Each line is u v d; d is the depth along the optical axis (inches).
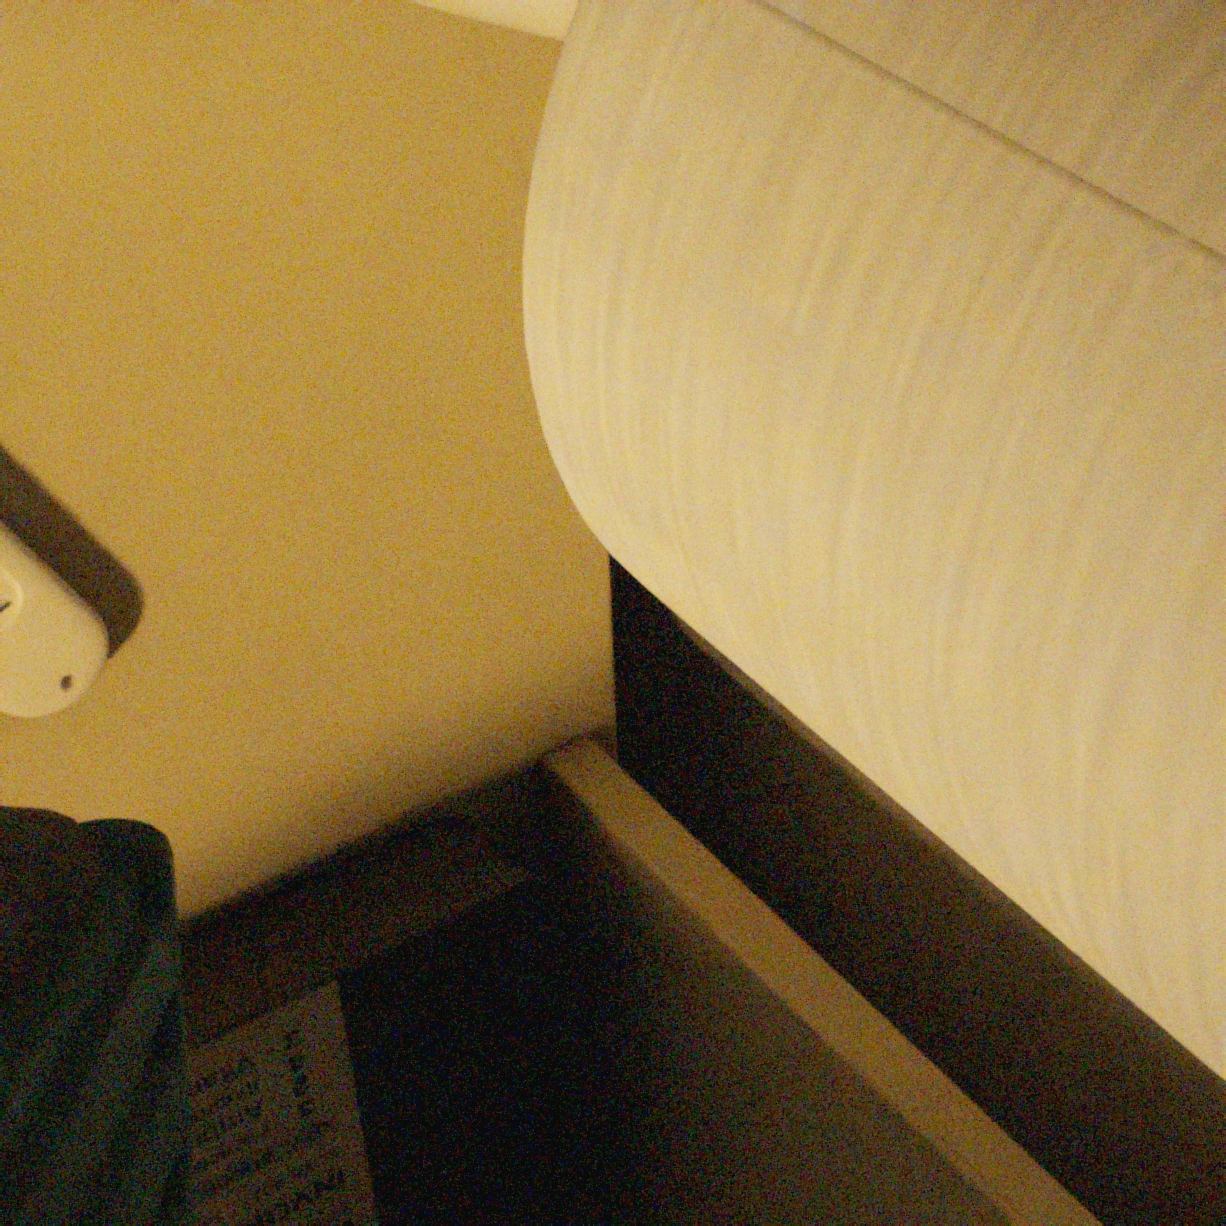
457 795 29.07
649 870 28.07
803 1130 27.25
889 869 29.21
